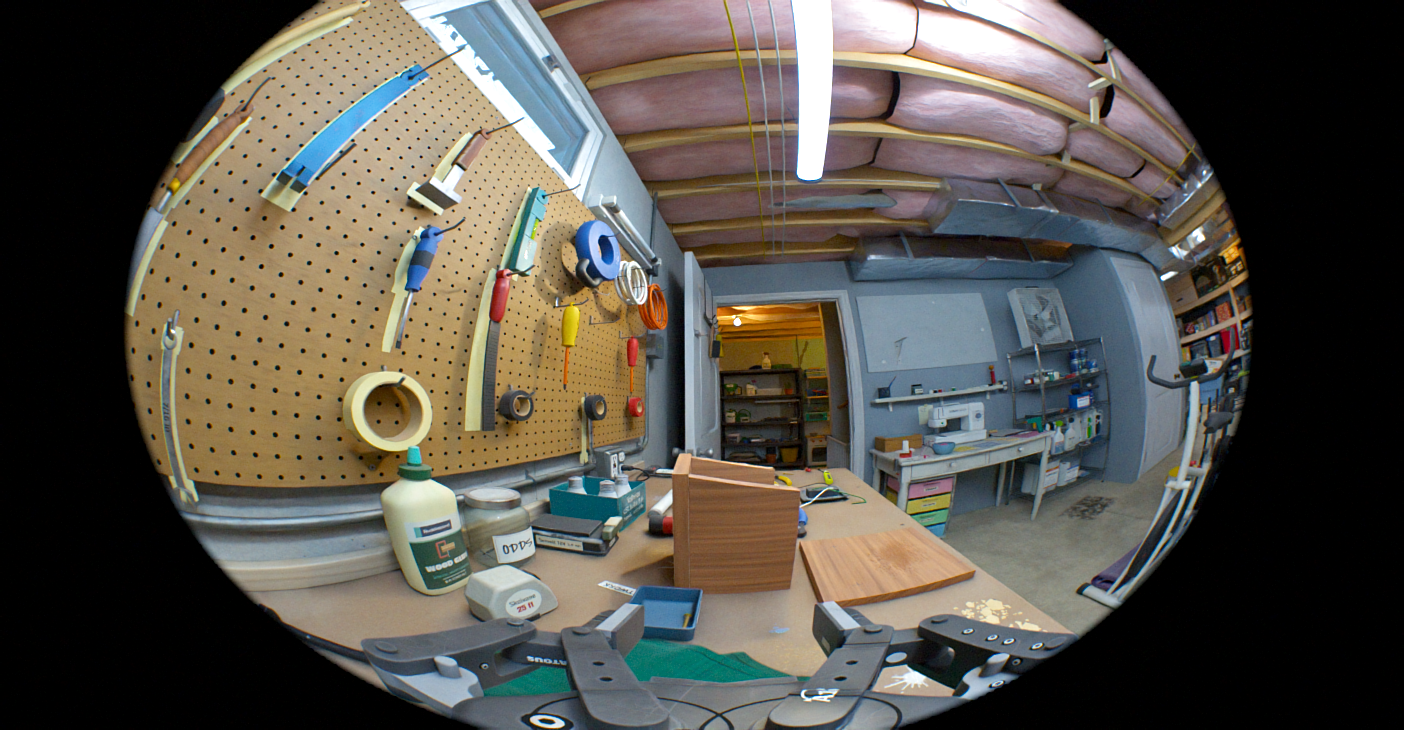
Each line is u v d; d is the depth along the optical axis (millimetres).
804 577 267
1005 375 1728
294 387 159
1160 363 732
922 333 1968
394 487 204
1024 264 1620
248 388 107
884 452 1623
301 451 145
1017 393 1657
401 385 271
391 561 173
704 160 1326
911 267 1894
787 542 266
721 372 4499
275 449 117
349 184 203
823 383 4593
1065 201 958
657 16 512
